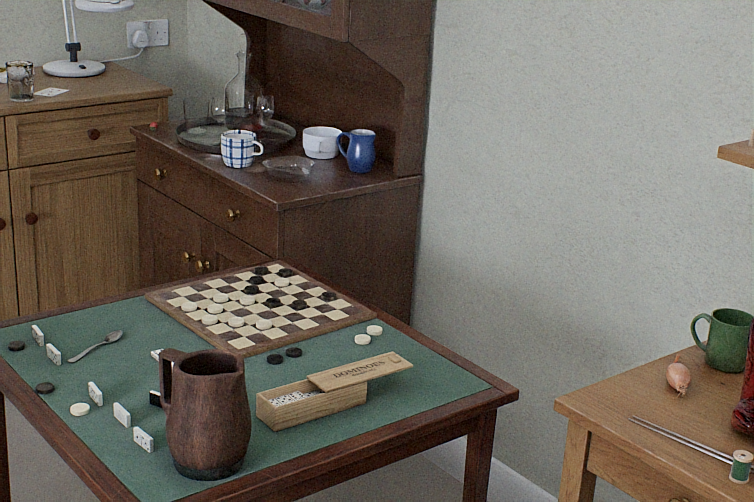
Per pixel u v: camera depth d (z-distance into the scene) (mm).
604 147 2388
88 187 3202
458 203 2801
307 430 1840
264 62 3321
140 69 3670
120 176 3255
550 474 2720
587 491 1944
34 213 3088
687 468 1715
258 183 2720
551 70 2467
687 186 2236
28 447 3029
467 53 2672
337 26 2580
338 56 3032
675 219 2275
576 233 2500
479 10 2611
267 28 3285
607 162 2390
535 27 2481
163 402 1737
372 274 2873
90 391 1901
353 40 2593
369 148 2818
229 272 2417
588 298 2509
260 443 1794
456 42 2695
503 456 2849
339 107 3073
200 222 2939
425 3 2693
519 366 2736
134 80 3317
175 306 2239
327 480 1826
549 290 2603
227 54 3556
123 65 3627
